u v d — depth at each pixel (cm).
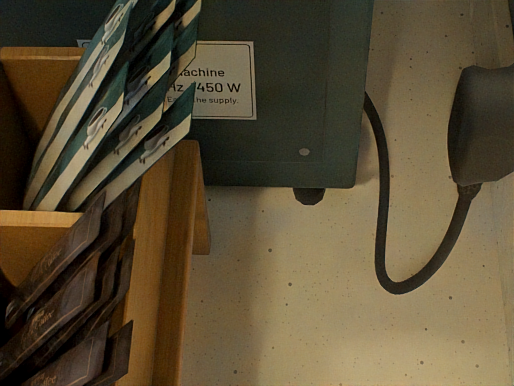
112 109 33.1
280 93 48.9
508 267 51.9
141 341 38.1
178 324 42.5
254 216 56.9
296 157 53.5
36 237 38.0
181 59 35.0
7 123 42.9
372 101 61.3
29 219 37.3
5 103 42.6
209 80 48.2
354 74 47.7
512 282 50.8
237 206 57.3
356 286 54.2
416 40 64.0
